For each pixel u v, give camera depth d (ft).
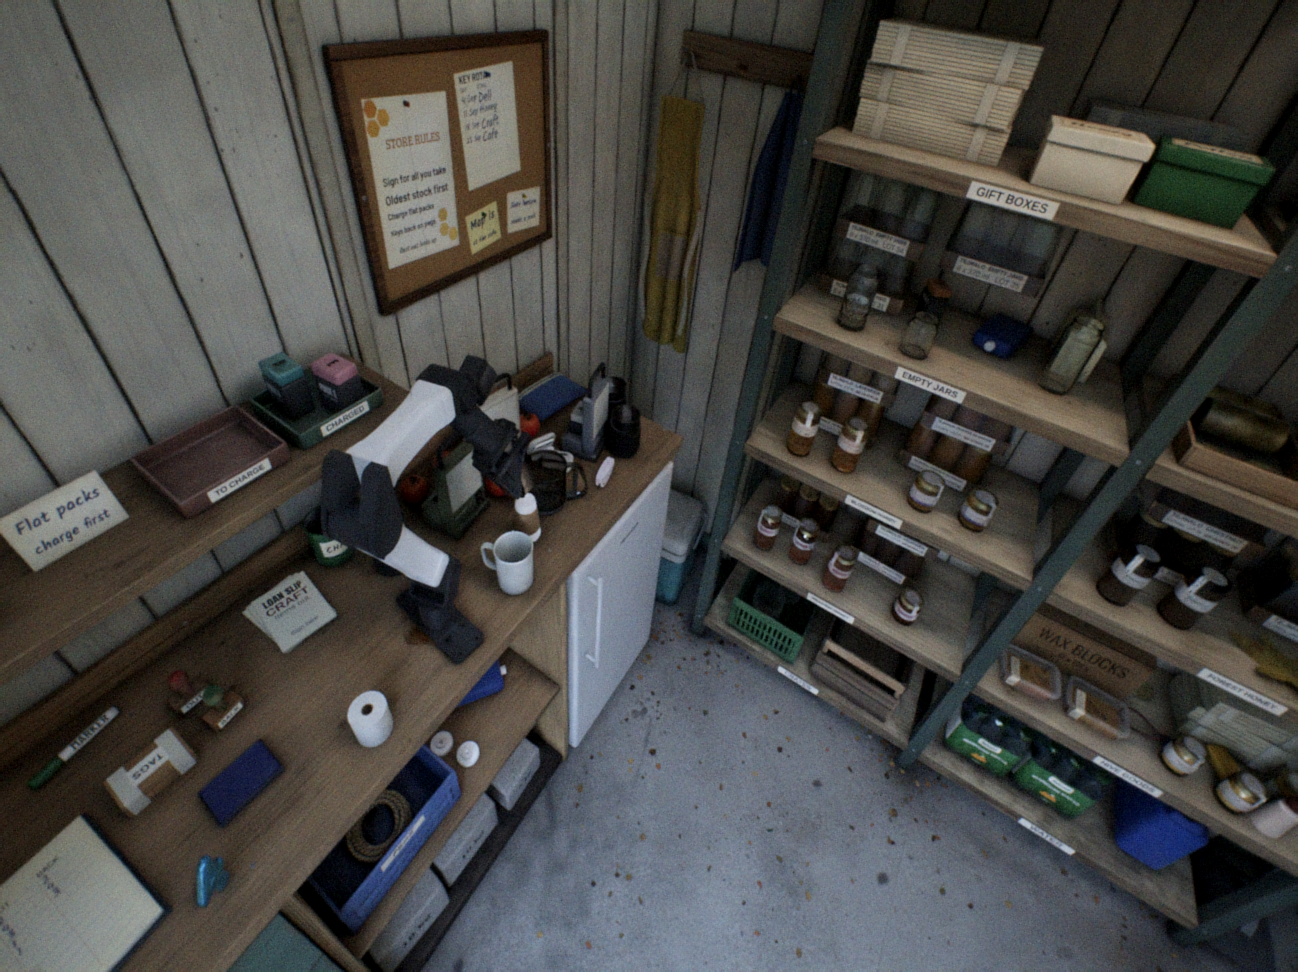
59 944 2.312
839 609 5.617
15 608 2.186
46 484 2.560
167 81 2.418
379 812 4.198
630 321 6.930
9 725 2.742
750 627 6.643
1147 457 3.576
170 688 2.956
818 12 4.501
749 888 5.300
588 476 4.707
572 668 5.018
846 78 4.584
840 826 5.758
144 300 2.632
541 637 4.801
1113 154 3.132
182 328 2.811
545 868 5.259
